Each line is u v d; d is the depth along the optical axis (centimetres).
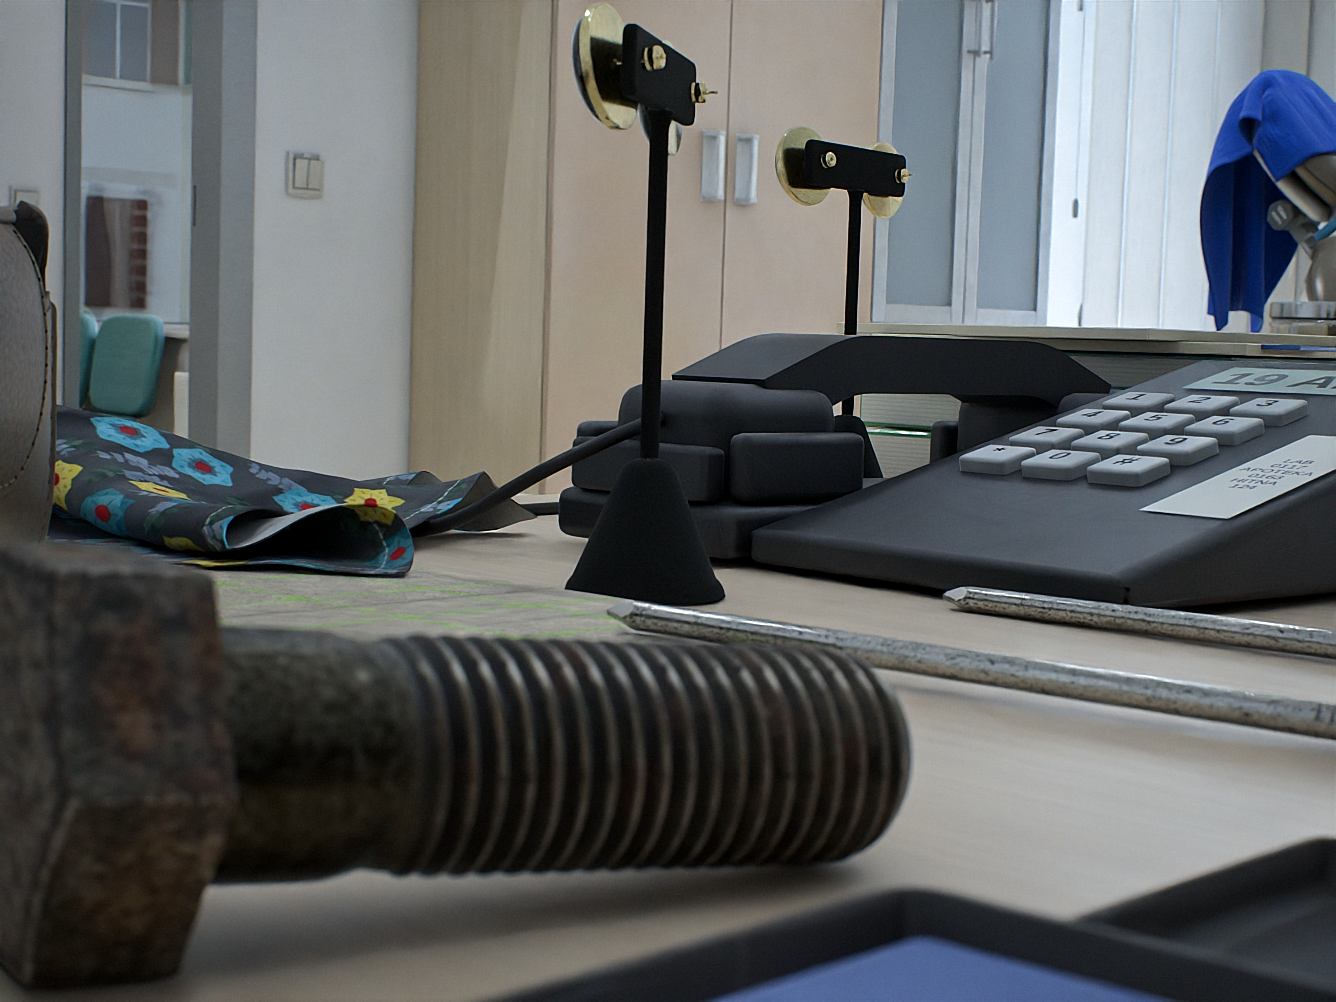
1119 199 486.1
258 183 403.0
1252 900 20.0
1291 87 297.2
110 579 17.6
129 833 17.0
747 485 52.8
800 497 54.0
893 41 453.5
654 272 45.7
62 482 51.8
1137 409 57.6
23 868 17.3
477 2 409.5
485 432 411.6
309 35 408.0
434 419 424.1
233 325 400.6
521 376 402.6
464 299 415.5
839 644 35.6
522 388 402.5
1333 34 445.9
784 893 21.7
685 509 45.8
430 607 41.5
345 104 414.7
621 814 20.5
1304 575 48.1
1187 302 474.4
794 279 438.9
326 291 415.1
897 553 48.6
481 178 410.2
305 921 20.1
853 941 15.4
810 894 21.7
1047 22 489.3
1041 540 47.4
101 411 821.5
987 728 31.5
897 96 456.8
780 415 55.0
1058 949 15.0
